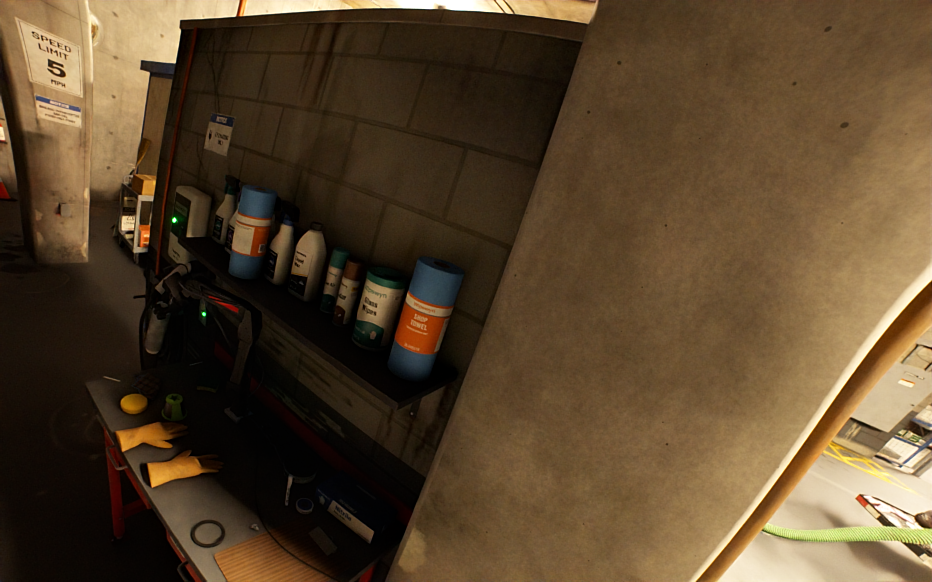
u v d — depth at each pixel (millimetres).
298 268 1171
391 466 1249
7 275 3049
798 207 478
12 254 3393
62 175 3278
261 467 1252
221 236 1399
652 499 633
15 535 1432
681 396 597
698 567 595
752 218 514
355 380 914
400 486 1241
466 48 957
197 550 885
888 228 431
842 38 434
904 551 3508
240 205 1127
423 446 1170
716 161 531
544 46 855
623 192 612
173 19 5586
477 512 824
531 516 759
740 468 552
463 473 831
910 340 578
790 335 502
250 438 1357
